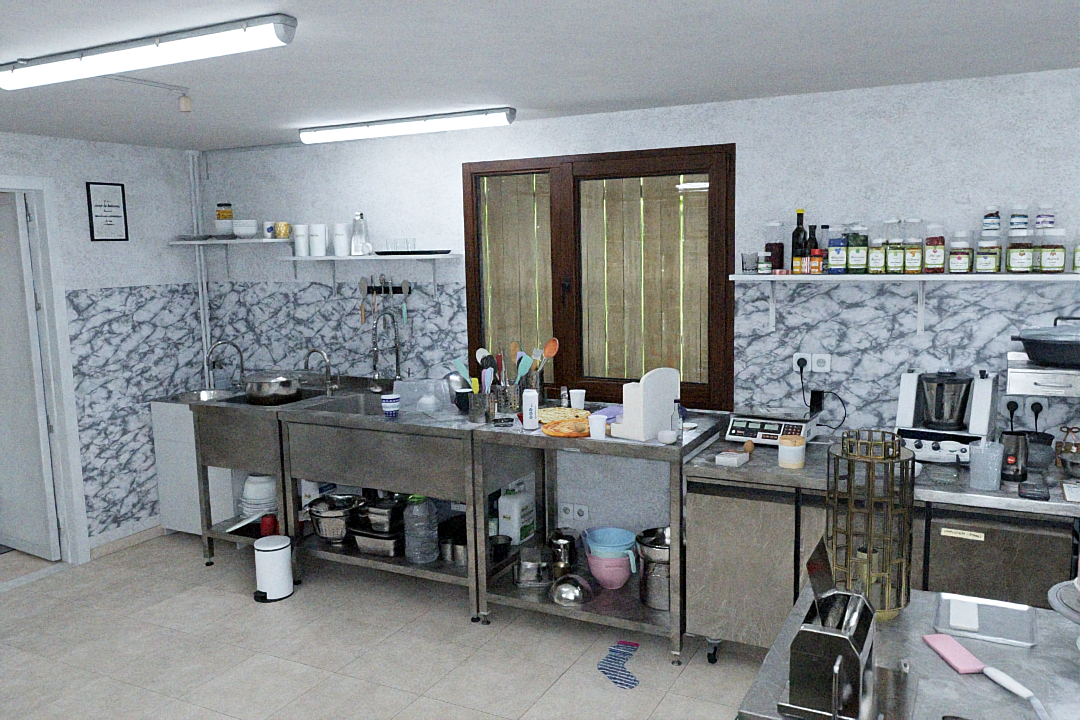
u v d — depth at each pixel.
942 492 2.952
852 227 3.499
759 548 3.286
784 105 3.729
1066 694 1.523
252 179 5.181
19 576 4.617
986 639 1.725
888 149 3.564
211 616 4.062
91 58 2.564
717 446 3.658
